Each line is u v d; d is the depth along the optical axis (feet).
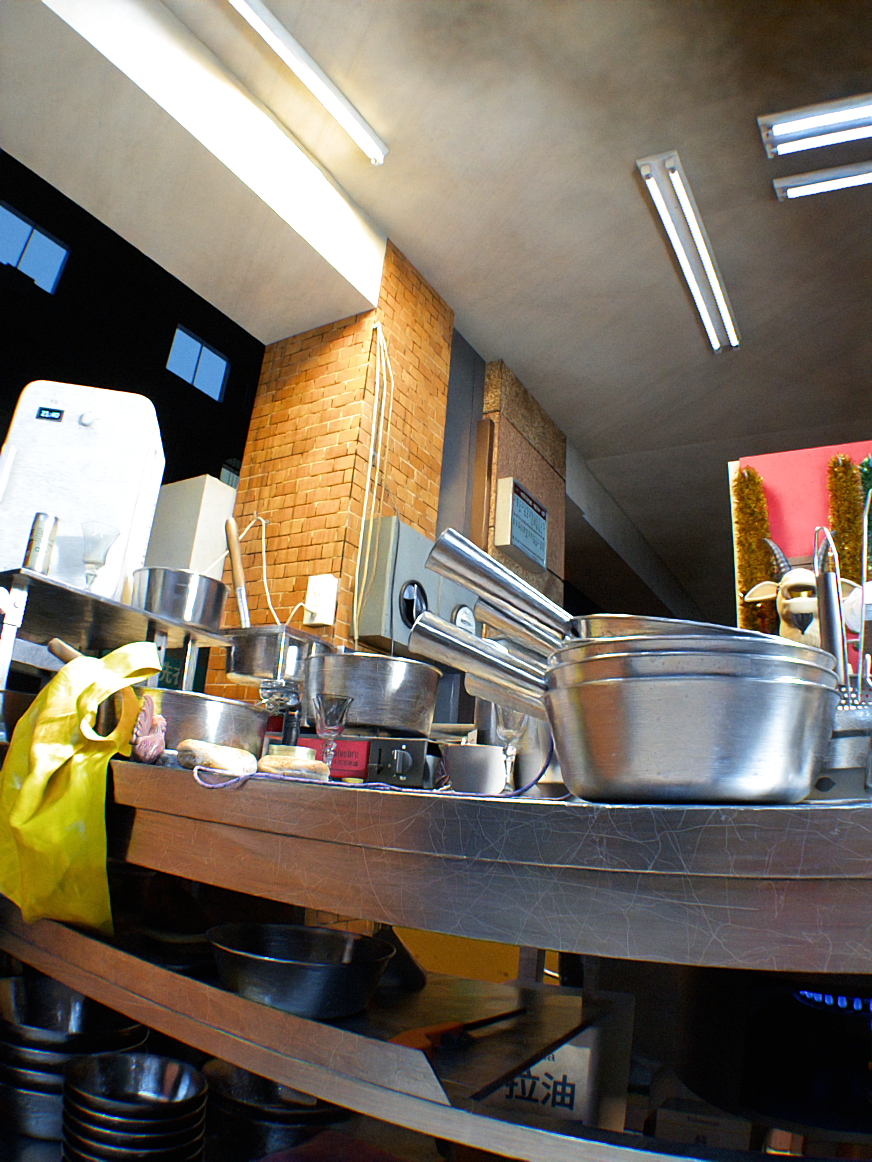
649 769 1.684
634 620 1.820
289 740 3.650
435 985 2.926
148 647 3.248
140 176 7.087
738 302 10.221
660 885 1.608
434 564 2.119
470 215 9.144
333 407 9.041
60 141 6.534
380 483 8.973
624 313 10.822
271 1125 3.134
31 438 5.410
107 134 6.493
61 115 6.203
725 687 1.632
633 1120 5.064
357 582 8.030
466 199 8.870
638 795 1.717
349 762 3.760
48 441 5.442
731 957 1.472
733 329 10.721
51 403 5.532
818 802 1.967
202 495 8.984
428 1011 2.519
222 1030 2.041
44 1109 2.912
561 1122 1.550
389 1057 1.761
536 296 10.652
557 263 9.904
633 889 1.636
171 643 6.007
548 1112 3.023
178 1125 2.602
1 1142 2.789
